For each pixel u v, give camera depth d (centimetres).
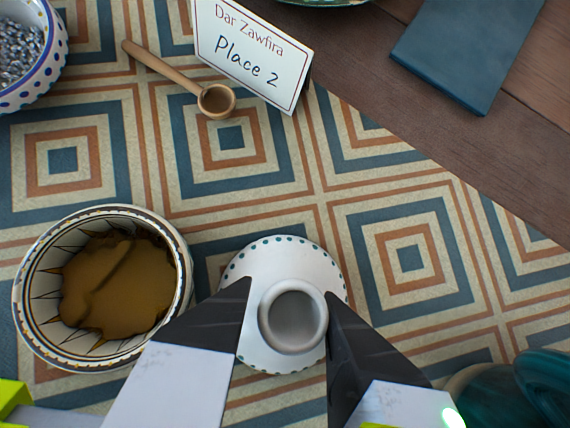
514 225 20.0
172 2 20.0
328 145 19.4
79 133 17.4
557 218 20.8
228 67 18.7
